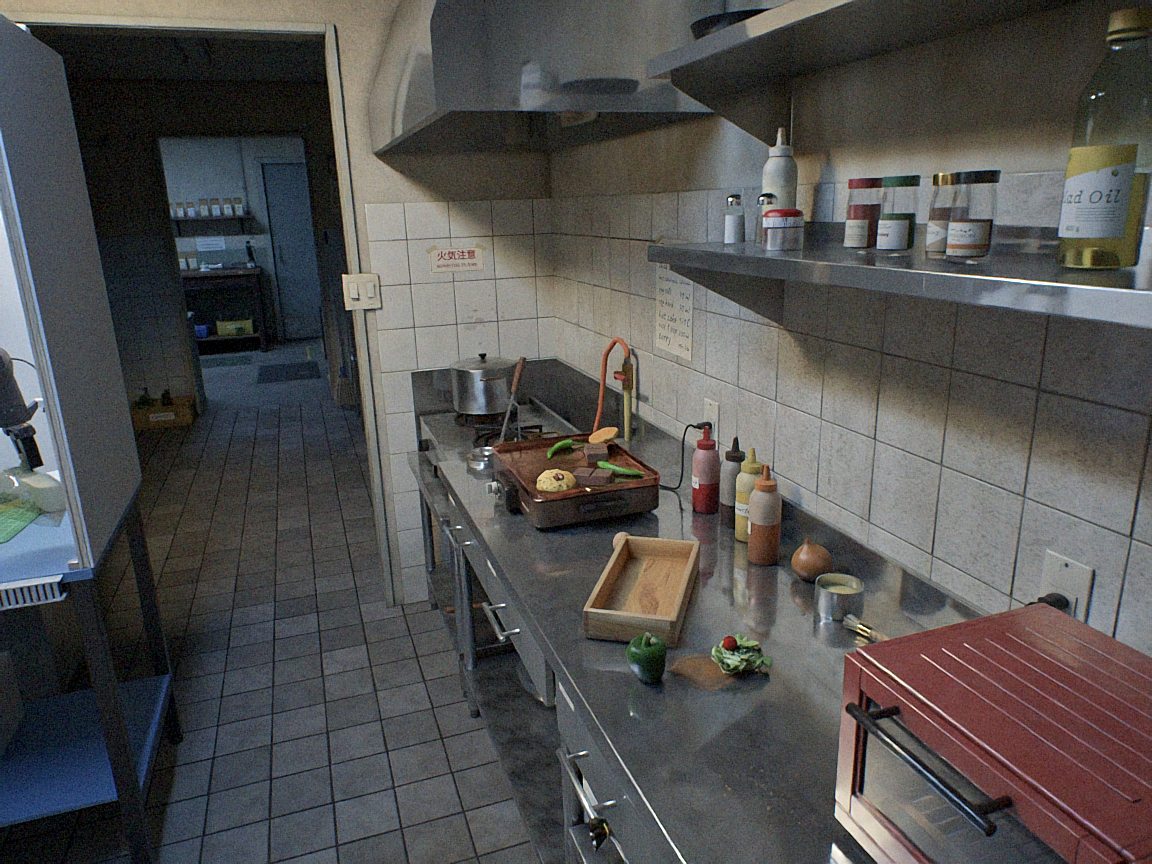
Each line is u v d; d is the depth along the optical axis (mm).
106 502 1772
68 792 1815
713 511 1795
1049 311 718
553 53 1577
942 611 1257
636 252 2236
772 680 1171
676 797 947
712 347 1888
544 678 1390
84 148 5525
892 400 1328
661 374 2176
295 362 8202
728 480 1682
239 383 7273
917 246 1223
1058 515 1055
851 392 1426
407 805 2065
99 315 1921
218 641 2888
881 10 953
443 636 2872
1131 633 977
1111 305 663
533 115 2799
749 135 1641
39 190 1570
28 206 1490
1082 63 954
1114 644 826
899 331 1293
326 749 2290
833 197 1411
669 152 1985
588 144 2492
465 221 2823
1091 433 996
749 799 941
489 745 2284
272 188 9150
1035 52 1010
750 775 980
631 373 2306
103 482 1768
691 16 1649
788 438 1632
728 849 869
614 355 2487
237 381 7363
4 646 2298
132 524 2142
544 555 1612
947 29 1077
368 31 2575
